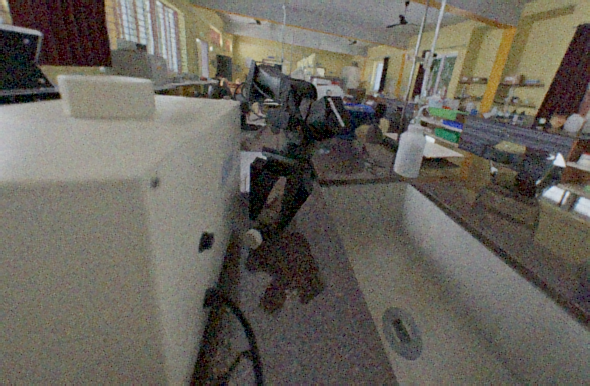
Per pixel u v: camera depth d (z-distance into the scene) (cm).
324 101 29.7
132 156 8.7
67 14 218.8
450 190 51.7
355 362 17.5
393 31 731.9
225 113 19.9
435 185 53.6
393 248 55.5
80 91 12.7
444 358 33.7
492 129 264.1
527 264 30.6
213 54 770.9
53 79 218.3
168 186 9.4
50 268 7.2
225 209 21.8
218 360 16.7
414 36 755.4
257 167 29.8
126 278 8.2
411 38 771.7
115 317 8.5
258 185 29.7
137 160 8.4
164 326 9.6
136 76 293.6
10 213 6.4
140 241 7.9
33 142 8.9
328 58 1293.5
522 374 30.3
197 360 16.5
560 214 46.4
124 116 14.3
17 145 8.5
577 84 333.5
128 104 14.3
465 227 39.9
